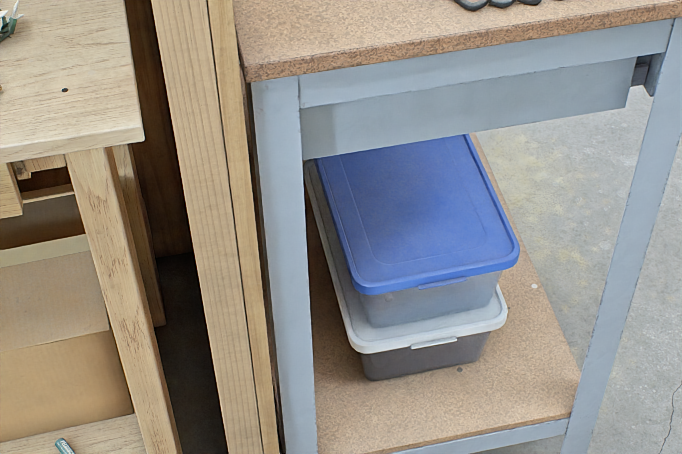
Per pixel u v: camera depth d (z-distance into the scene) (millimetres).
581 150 2115
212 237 1030
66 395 1432
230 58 881
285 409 1310
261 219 1094
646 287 1891
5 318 1346
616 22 956
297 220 1071
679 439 1693
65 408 1452
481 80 991
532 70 995
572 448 1539
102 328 1353
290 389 1282
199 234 1023
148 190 1808
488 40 939
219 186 983
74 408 1457
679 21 988
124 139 923
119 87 948
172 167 1782
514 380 1506
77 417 1474
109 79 955
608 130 2151
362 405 1482
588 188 2048
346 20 941
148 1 1541
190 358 1804
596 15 945
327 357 1535
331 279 1628
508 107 1076
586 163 2092
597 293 1883
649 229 1205
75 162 1034
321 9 952
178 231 1894
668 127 1089
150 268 1735
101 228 1106
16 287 1360
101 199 1076
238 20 943
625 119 2171
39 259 1373
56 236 1462
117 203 1086
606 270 1917
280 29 934
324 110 1027
